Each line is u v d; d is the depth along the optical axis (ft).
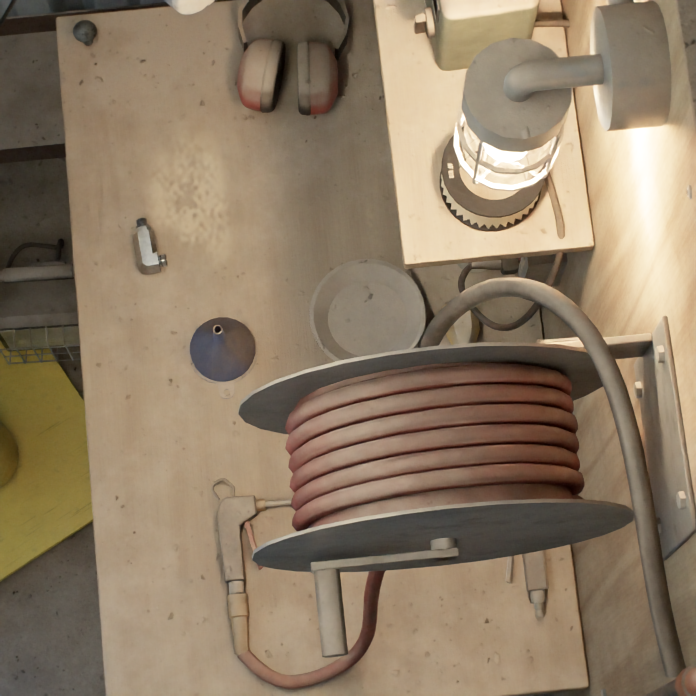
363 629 7.825
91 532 11.332
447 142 6.969
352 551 5.877
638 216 6.012
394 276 8.530
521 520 5.636
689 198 5.202
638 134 5.874
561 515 5.623
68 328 10.783
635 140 5.933
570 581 8.317
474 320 8.475
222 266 8.634
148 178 8.728
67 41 8.878
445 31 6.649
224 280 8.619
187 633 8.258
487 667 8.231
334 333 8.518
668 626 5.059
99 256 8.642
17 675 11.139
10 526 11.215
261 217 8.688
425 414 5.502
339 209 8.698
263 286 8.614
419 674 8.223
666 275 5.659
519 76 5.429
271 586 8.306
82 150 8.757
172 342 8.553
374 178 8.733
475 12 6.535
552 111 5.516
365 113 8.804
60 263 10.947
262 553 5.731
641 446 5.078
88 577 11.271
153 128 8.783
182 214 8.687
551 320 8.307
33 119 10.668
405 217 6.903
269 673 8.163
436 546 5.806
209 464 8.427
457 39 6.707
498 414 5.535
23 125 10.660
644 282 6.024
